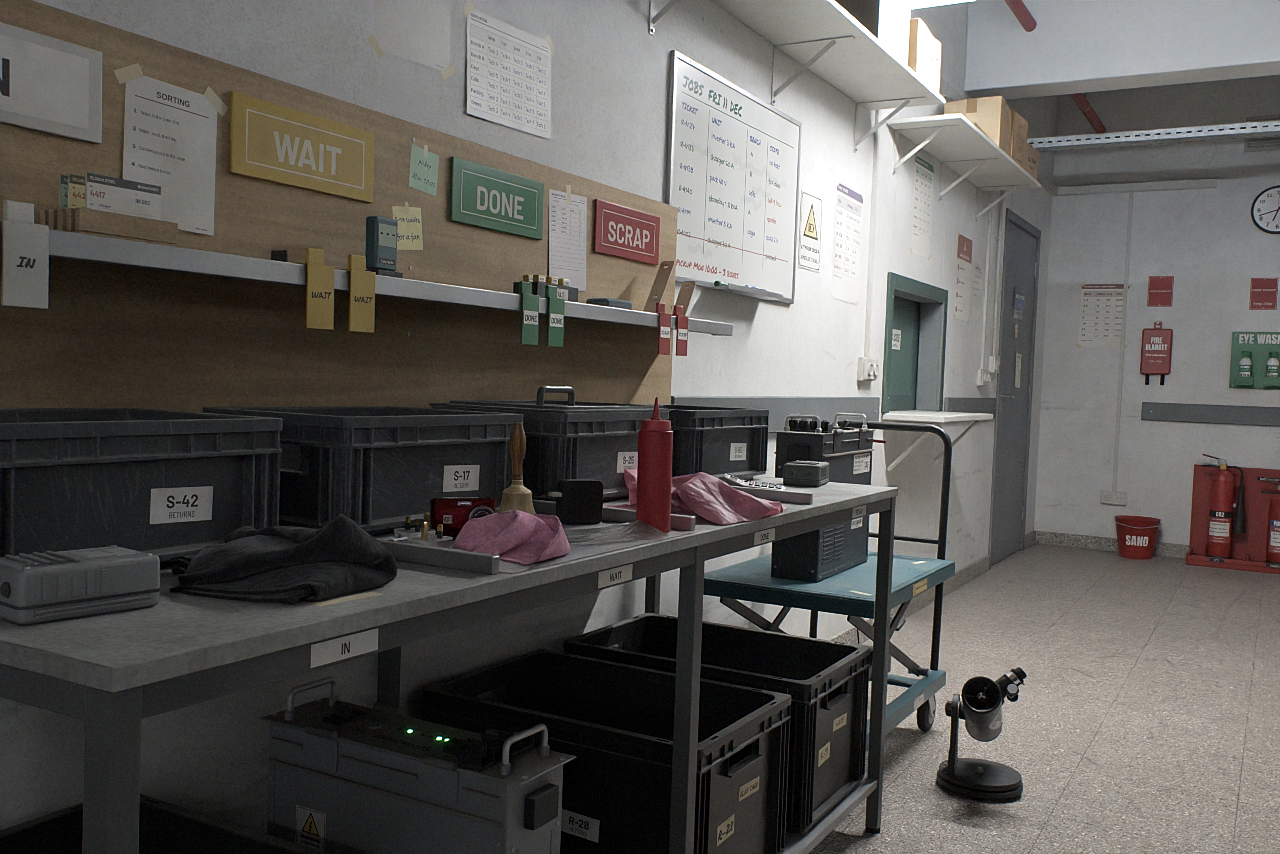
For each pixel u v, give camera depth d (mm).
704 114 3126
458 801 1507
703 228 3160
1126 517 7439
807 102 3802
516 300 2036
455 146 2126
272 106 1736
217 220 1666
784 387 3765
